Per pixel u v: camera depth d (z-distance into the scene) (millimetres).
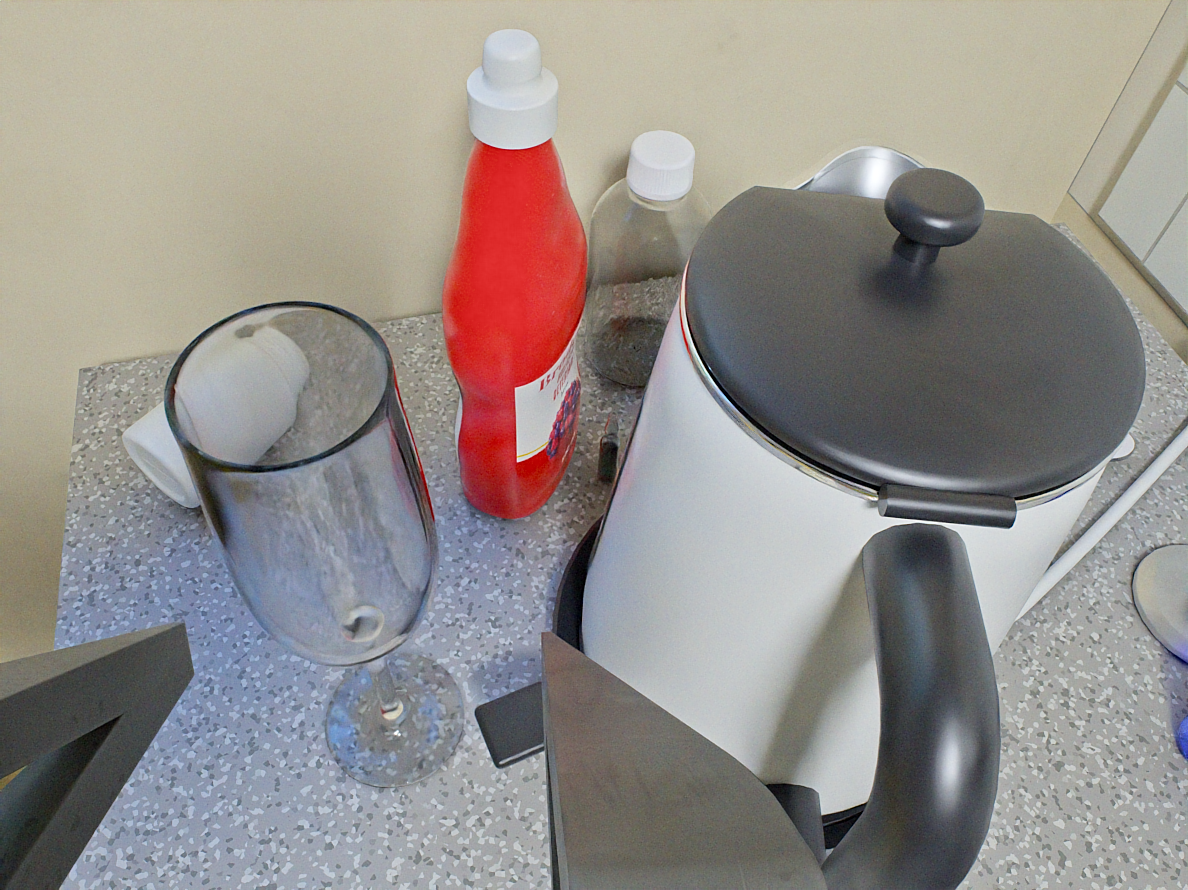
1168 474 478
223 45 413
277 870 343
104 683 122
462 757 372
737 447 220
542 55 458
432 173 497
